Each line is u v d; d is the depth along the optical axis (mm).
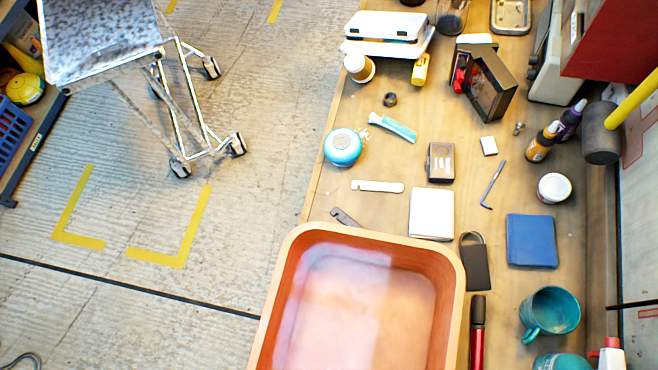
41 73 2267
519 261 812
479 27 1080
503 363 762
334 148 915
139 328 1758
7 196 2012
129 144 2143
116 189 2043
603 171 809
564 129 874
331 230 744
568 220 856
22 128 2079
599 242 773
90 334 1768
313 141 2037
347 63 944
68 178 2098
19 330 1806
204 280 1814
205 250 1869
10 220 2034
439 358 682
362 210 911
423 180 924
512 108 974
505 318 793
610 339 541
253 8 2441
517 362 761
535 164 912
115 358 1717
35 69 2247
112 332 1762
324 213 917
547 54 858
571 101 966
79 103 2288
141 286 1831
